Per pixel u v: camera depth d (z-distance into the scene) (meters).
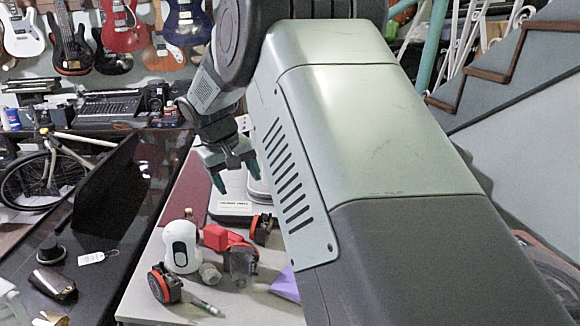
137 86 2.846
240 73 0.245
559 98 0.895
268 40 0.213
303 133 0.175
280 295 0.644
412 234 0.138
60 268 0.799
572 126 0.859
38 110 2.605
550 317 0.122
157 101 2.627
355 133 0.166
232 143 0.616
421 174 0.155
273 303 0.631
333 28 0.211
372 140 0.164
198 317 0.616
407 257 0.133
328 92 0.181
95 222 0.979
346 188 0.151
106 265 0.794
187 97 0.551
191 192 1.071
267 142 0.217
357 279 0.135
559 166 0.895
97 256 0.829
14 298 0.431
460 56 1.381
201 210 0.961
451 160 0.160
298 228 0.179
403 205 0.146
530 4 1.795
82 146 2.872
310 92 0.182
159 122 2.434
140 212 1.010
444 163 0.158
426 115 0.175
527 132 0.999
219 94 0.433
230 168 0.559
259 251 0.775
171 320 0.615
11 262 1.053
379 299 0.127
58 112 2.575
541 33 0.923
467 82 1.238
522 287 0.128
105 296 0.702
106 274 0.765
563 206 0.884
